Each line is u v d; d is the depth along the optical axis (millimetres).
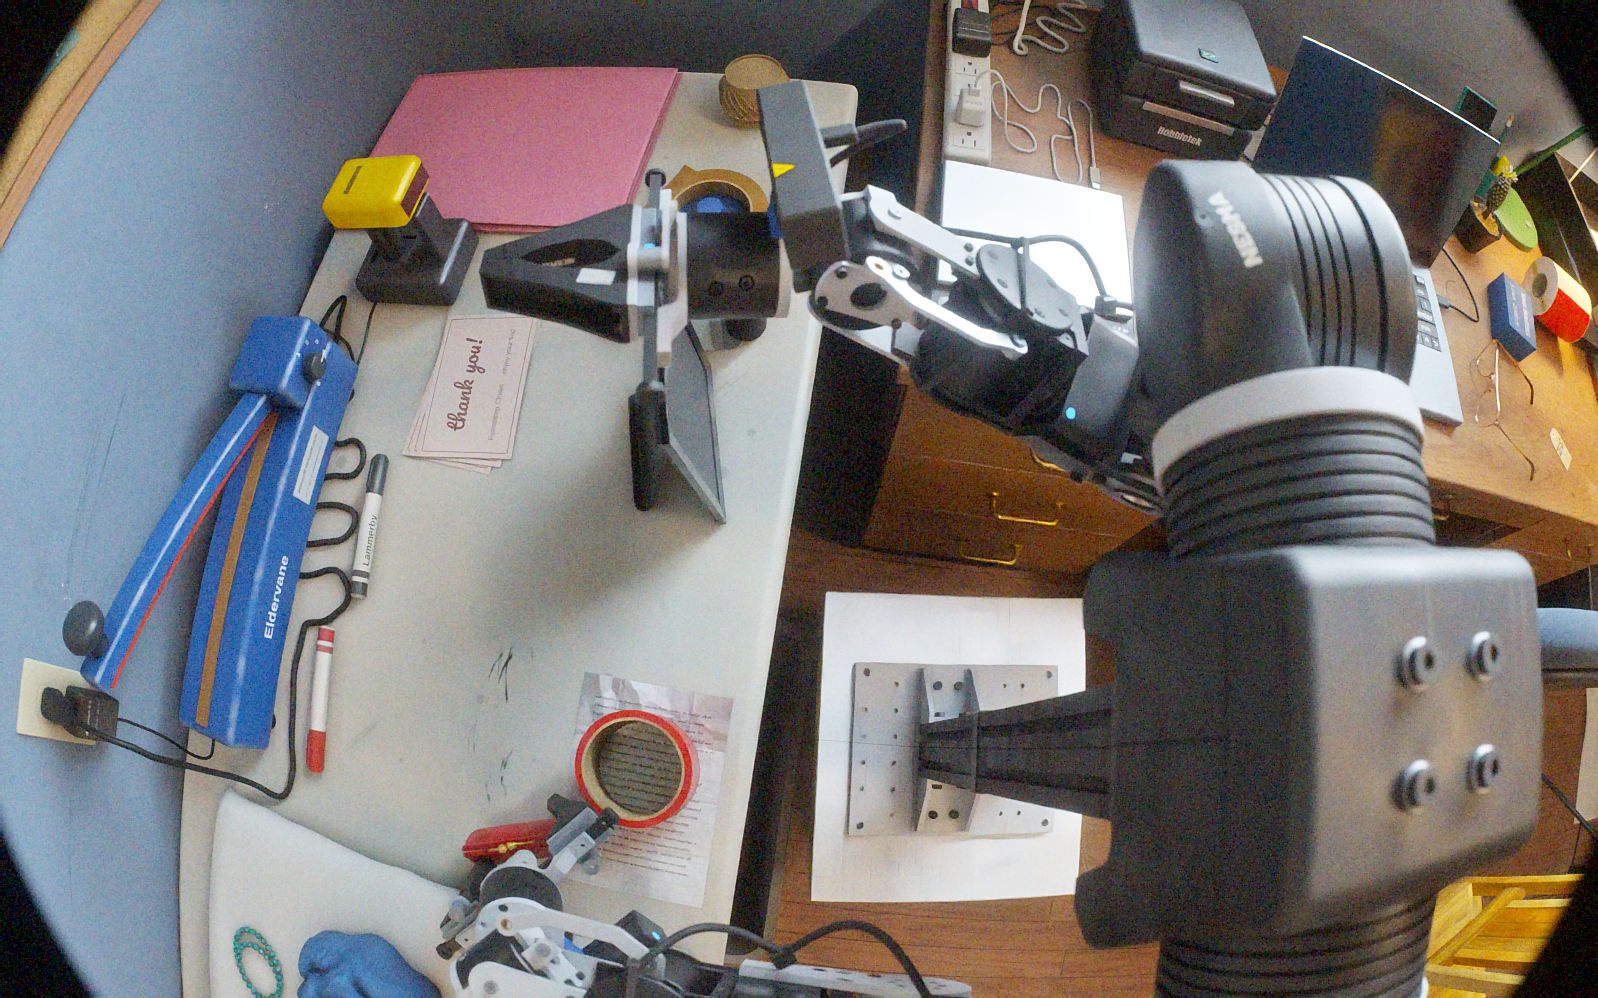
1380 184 676
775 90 366
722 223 372
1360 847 128
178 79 467
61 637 440
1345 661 142
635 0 1034
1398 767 133
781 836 1004
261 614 582
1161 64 664
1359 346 200
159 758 463
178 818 594
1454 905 839
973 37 761
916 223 385
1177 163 226
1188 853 179
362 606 645
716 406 702
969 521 1134
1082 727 370
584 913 568
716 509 627
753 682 631
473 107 815
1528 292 745
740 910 1151
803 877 1248
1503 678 138
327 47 681
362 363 721
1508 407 705
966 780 592
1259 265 200
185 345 592
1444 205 658
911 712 870
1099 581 278
